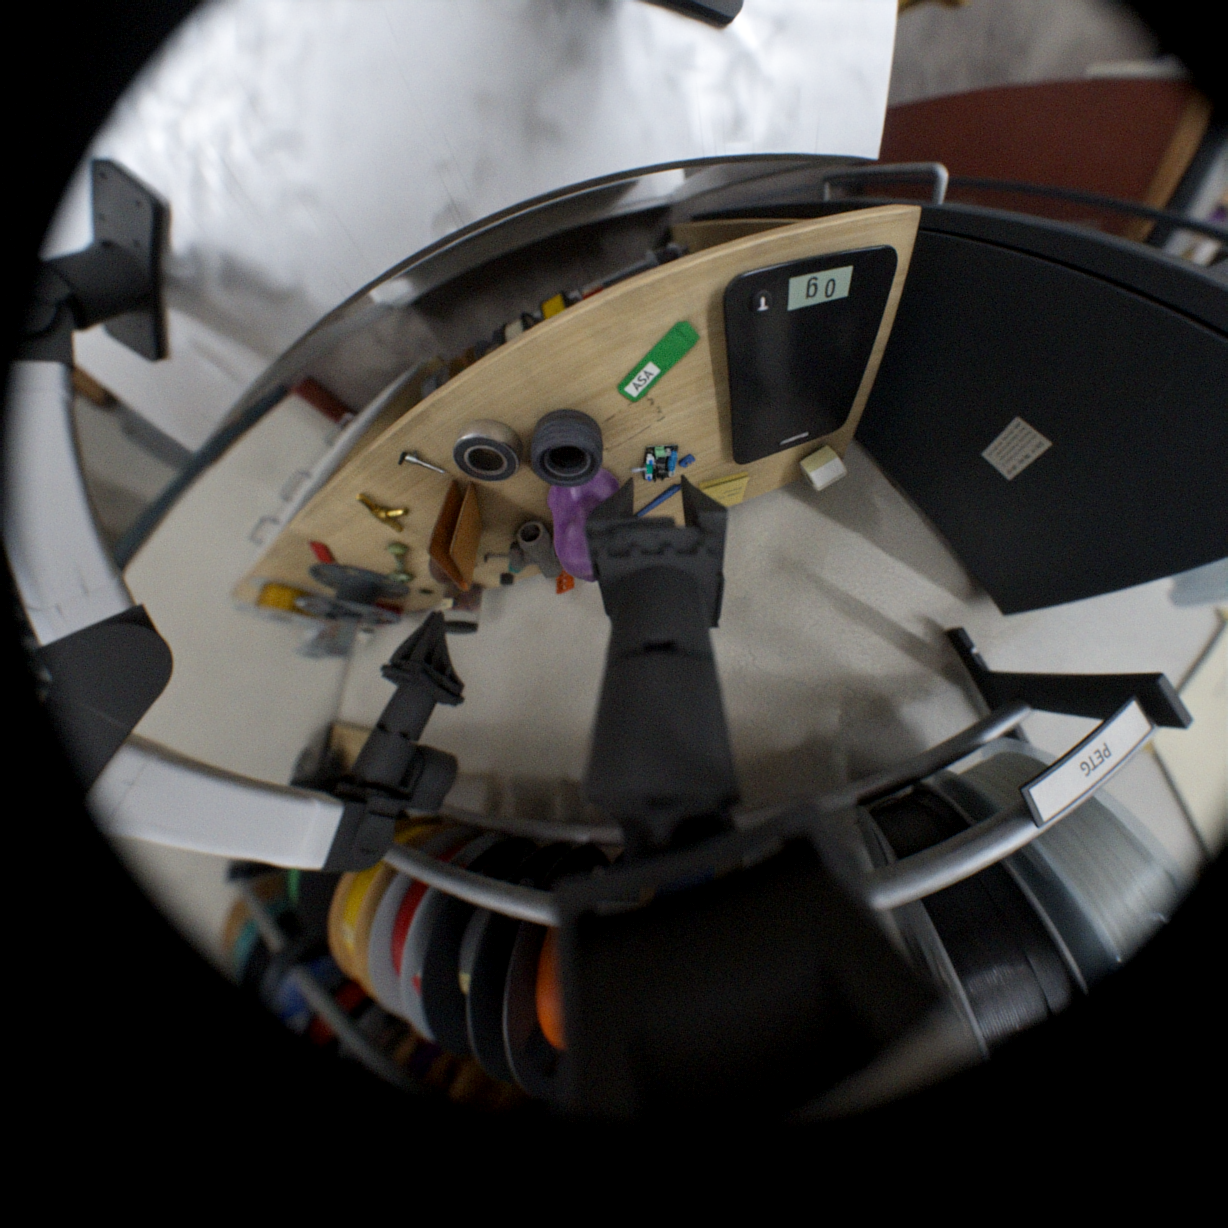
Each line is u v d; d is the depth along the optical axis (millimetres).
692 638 103
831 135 127
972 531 232
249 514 397
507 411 204
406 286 502
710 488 350
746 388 222
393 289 494
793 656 297
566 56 77
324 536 250
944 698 200
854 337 198
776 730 252
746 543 413
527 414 211
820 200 259
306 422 613
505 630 455
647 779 53
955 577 267
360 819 99
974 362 176
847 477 414
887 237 144
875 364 250
